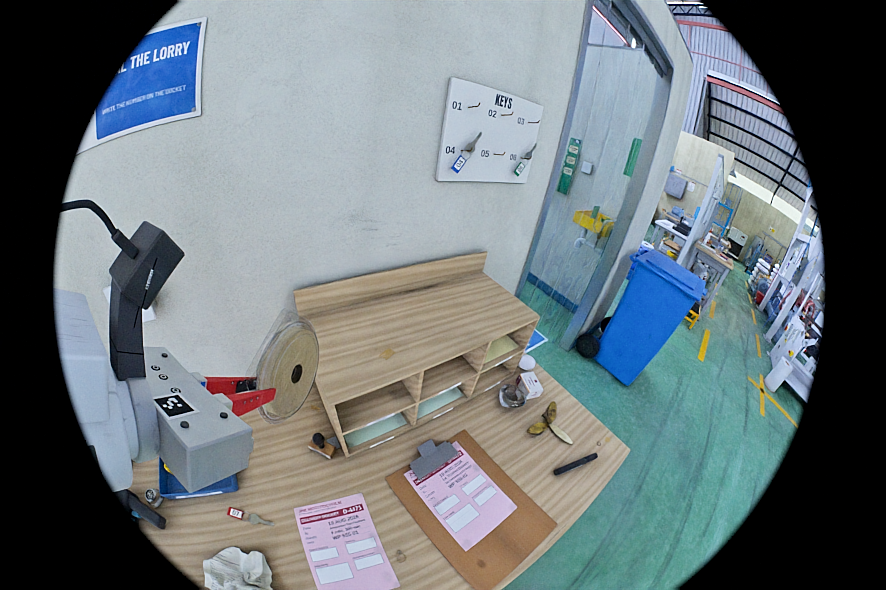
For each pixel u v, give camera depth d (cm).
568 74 59.5
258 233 42.3
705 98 510.9
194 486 9.6
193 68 21.7
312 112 36.9
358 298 60.5
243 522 33.6
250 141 33.7
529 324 68.9
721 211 764.6
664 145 124.9
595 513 99.0
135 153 22.3
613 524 92.1
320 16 27.8
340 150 43.2
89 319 7.1
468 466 53.9
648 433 139.7
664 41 73.5
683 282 130.3
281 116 34.4
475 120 52.9
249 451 14.5
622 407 158.8
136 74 15.7
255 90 29.8
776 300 342.8
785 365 146.7
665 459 121.4
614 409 157.4
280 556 30.5
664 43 74.3
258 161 36.2
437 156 54.5
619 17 59.4
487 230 75.5
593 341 188.6
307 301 53.3
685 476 108.1
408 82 42.2
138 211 26.7
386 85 40.6
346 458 51.8
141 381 10.2
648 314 151.0
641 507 97.4
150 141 23.3
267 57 27.7
